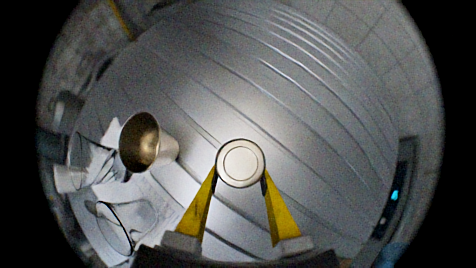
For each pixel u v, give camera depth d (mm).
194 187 167
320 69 234
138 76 216
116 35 508
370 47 336
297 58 237
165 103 200
